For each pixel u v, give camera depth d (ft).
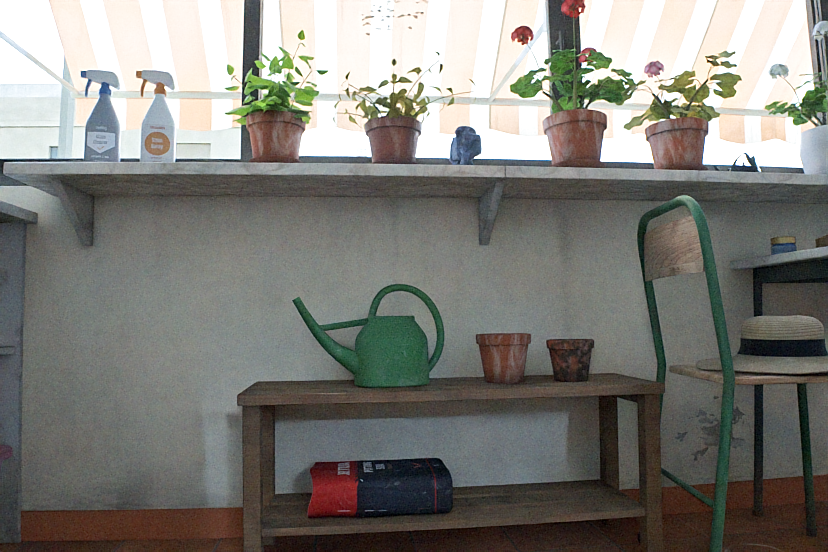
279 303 5.444
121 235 5.339
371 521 4.511
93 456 5.171
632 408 5.722
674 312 5.840
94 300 5.272
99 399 5.213
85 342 5.237
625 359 5.751
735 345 5.884
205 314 5.367
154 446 5.234
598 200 5.842
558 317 5.711
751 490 5.757
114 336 5.268
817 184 5.183
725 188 5.337
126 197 5.368
